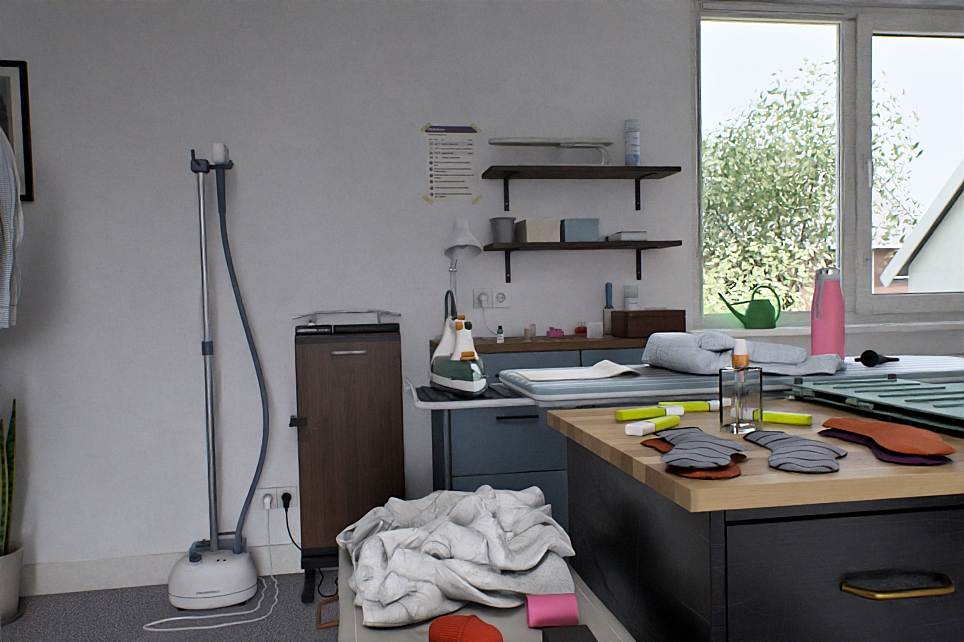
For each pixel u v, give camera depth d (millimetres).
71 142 2949
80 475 2998
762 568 886
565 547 1166
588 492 1299
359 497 3041
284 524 3135
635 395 1532
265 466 3114
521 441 2842
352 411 3024
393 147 3153
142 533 3044
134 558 3031
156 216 3009
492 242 3237
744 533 881
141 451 3032
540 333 3286
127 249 2996
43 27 2919
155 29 2985
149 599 2902
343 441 3023
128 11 2966
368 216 3146
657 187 3350
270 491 3110
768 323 3394
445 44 3174
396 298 3178
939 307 3632
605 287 3257
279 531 3132
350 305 3147
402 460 3065
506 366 2822
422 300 3196
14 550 2828
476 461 2816
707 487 856
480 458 2818
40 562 2985
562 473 2873
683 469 914
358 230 3142
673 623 977
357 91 3121
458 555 1094
